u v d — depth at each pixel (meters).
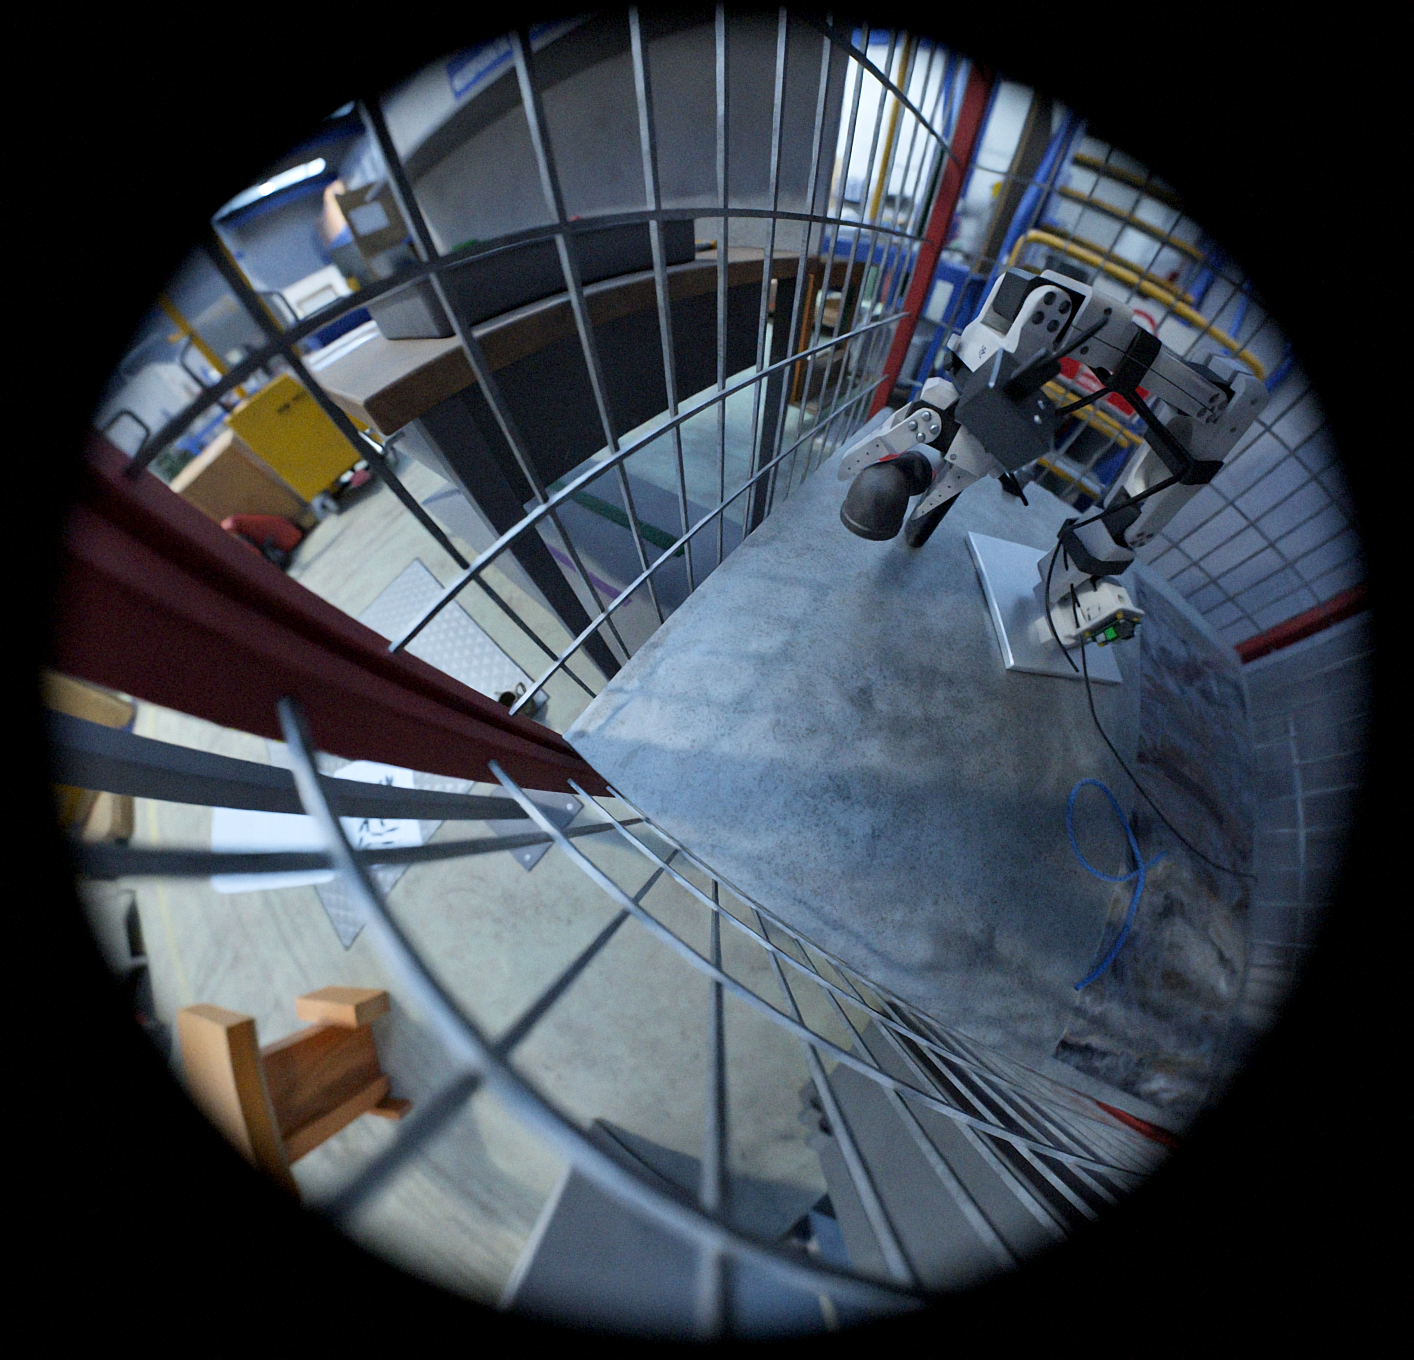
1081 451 1.274
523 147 0.291
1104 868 0.185
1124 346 0.077
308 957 0.626
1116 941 0.156
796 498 0.354
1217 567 0.382
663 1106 0.544
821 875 0.207
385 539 1.389
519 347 0.191
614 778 0.237
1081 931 0.167
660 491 1.064
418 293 0.140
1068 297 0.072
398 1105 0.453
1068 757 0.227
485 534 1.022
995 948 0.174
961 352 0.134
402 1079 0.510
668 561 0.932
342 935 0.676
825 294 0.188
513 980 0.676
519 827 0.841
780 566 0.312
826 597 0.297
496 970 0.684
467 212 0.456
